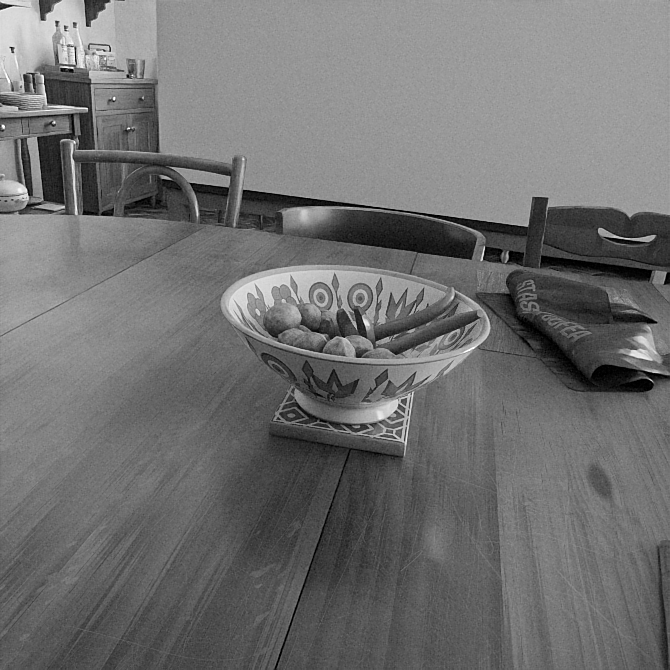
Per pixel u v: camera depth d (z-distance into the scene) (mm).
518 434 633
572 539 491
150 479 519
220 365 723
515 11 1396
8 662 355
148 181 4722
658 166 1436
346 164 1616
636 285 1165
